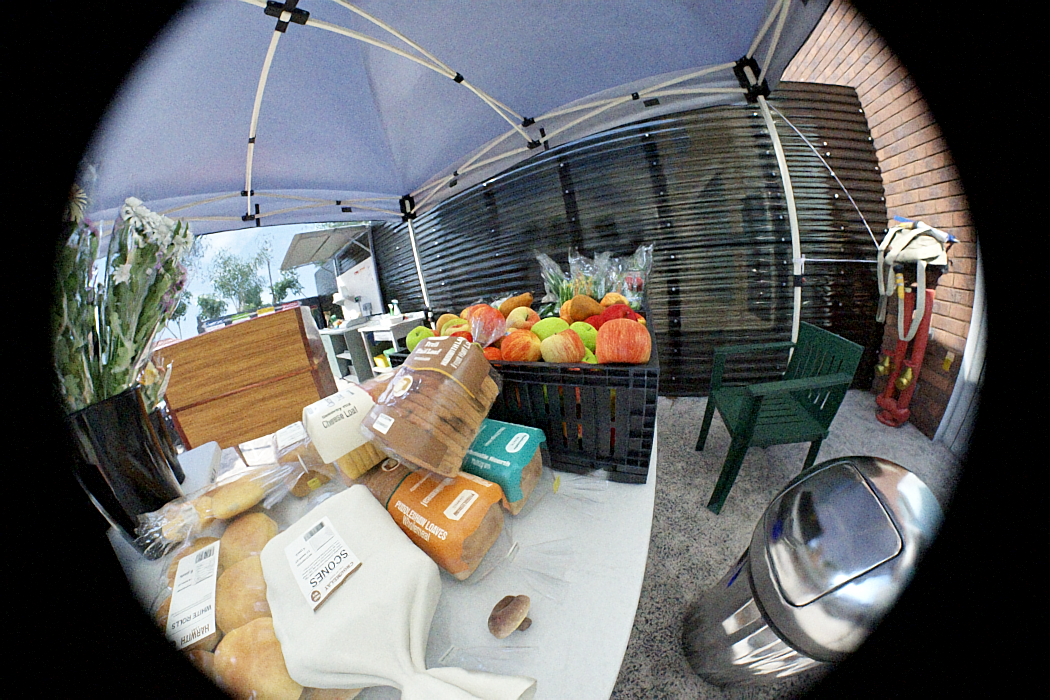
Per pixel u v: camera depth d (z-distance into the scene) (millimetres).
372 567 110
